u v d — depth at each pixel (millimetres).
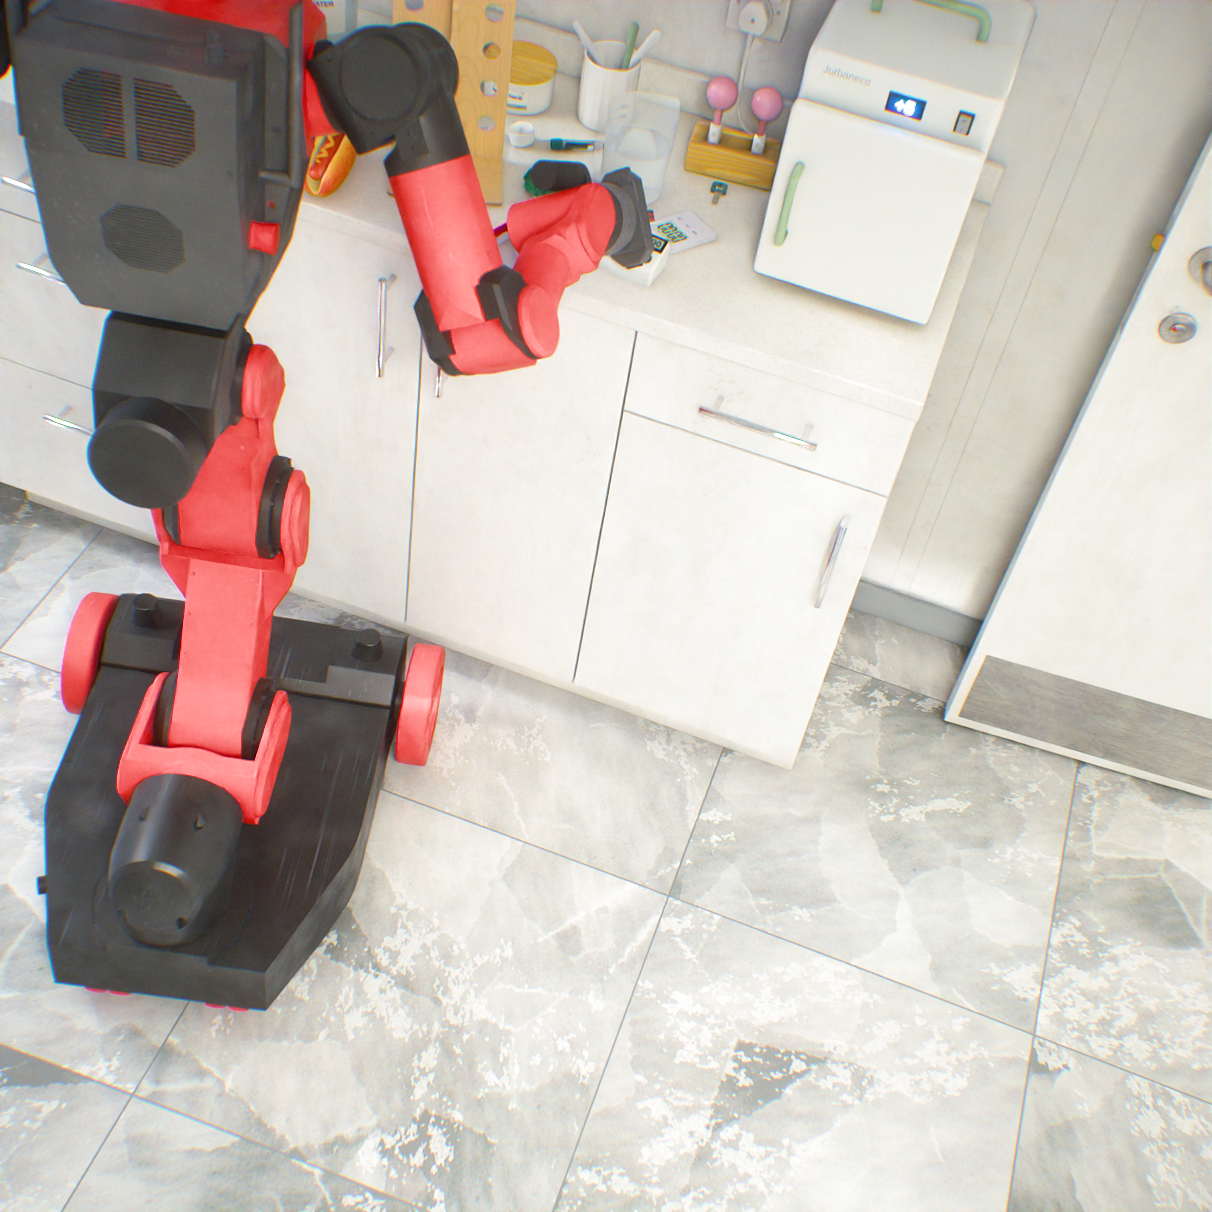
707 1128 2360
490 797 2694
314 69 1606
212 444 1777
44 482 2843
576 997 2470
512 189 2307
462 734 2774
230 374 1804
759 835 2718
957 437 2770
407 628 2898
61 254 1654
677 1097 2385
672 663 2633
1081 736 2873
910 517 2923
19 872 2487
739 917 2605
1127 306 2509
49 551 2924
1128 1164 2421
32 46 1495
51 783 2599
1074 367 2610
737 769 2805
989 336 2618
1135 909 2727
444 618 2743
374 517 2629
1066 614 2686
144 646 2552
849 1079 2444
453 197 1674
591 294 2170
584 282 2185
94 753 2445
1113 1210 2370
